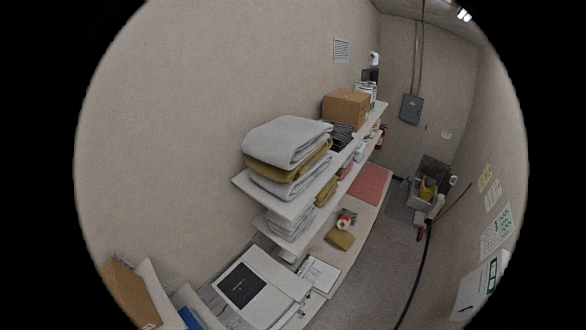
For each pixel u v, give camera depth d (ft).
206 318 1.498
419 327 2.259
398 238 6.972
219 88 1.662
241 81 1.868
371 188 5.776
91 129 0.477
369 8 3.888
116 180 0.888
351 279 5.746
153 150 1.244
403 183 9.234
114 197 0.876
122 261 0.879
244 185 2.198
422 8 2.516
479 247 2.065
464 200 4.165
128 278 0.701
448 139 6.561
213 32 1.211
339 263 3.793
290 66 2.442
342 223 4.488
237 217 2.750
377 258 6.347
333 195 3.469
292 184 1.900
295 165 1.728
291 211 1.860
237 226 2.824
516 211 0.938
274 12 1.635
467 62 3.547
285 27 1.943
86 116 0.368
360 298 5.004
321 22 2.477
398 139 8.752
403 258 6.085
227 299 2.214
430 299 2.981
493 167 2.492
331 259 3.901
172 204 1.616
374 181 6.047
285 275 2.701
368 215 4.906
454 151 6.571
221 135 1.961
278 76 2.340
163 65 0.972
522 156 0.937
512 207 1.146
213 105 1.697
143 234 1.264
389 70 6.872
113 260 0.623
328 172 2.353
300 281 2.603
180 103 1.339
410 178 9.457
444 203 5.827
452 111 5.675
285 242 2.676
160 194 1.440
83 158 0.431
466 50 3.165
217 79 1.584
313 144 1.938
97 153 0.612
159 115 1.181
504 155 1.873
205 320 1.463
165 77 1.060
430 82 5.767
